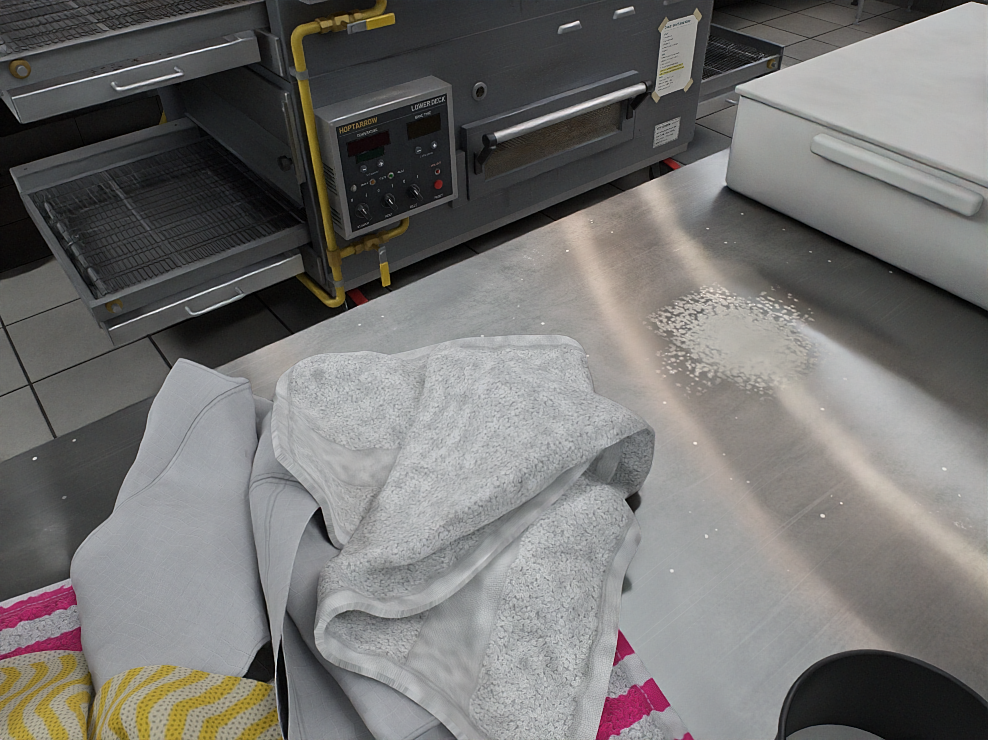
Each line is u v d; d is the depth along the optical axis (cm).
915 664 28.8
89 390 186.5
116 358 195.6
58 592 38.1
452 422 41.9
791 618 36.8
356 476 43.1
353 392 47.2
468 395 42.3
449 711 30.7
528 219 243.5
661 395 48.8
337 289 184.0
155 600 34.3
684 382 49.7
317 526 37.9
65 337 202.6
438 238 201.0
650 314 55.2
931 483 42.9
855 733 31.7
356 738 30.6
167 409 45.1
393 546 35.0
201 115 207.3
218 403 42.0
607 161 226.4
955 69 66.0
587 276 58.9
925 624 36.3
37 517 42.3
